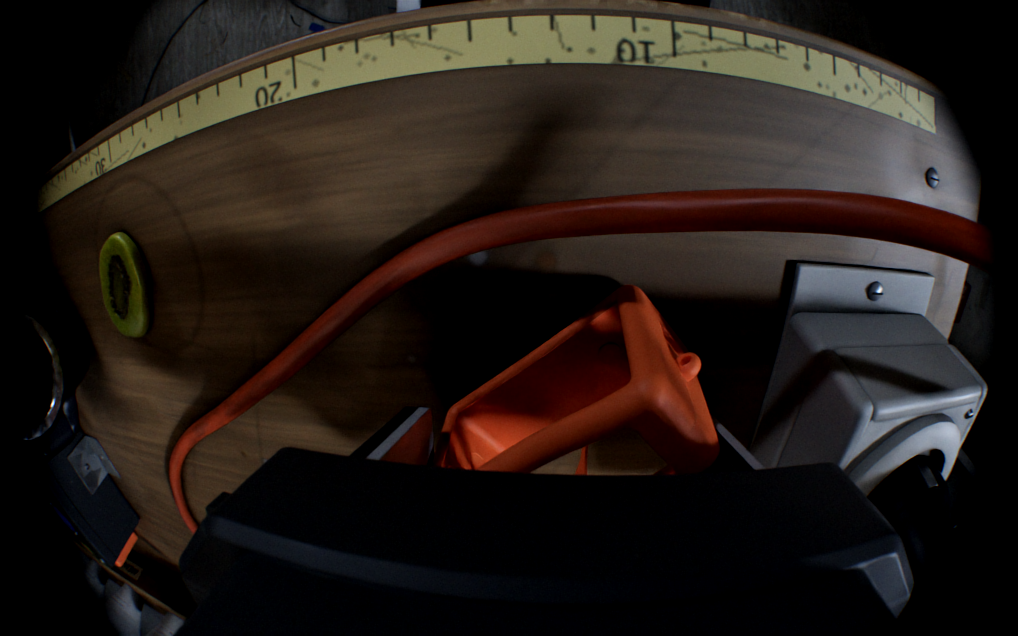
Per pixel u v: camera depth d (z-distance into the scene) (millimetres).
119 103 851
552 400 143
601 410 89
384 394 153
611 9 89
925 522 68
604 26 91
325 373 152
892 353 95
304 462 62
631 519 51
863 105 87
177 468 191
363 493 56
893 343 100
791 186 105
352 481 58
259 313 142
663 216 86
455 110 106
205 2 721
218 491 206
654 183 111
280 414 165
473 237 112
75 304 154
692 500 54
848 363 95
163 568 323
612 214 92
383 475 61
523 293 130
